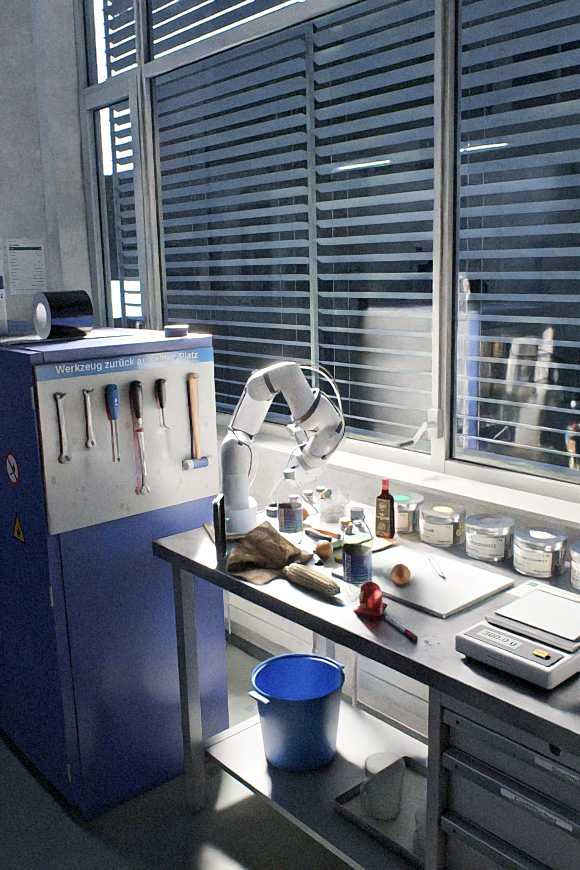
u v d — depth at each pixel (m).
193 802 2.460
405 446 2.692
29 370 2.135
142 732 2.533
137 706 2.506
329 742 2.339
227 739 2.506
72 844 2.341
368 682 2.781
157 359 2.366
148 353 2.349
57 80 4.166
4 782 2.638
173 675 2.584
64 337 2.503
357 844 2.027
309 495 2.654
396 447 2.921
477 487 2.526
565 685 1.464
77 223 4.356
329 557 2.126
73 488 2.242
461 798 1.617
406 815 2.129
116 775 2.489
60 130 4.217
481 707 1.464
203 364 2.478
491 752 1.539
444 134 2.518
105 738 2.443
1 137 4.163
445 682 1.524
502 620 1.602
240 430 2.373
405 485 2.628
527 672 1.459
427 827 1.665
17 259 4.313
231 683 3.258
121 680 2.453
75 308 2.451
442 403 2.693
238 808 2.490
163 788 2.596
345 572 1.856
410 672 1.592
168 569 2.513
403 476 2.681
